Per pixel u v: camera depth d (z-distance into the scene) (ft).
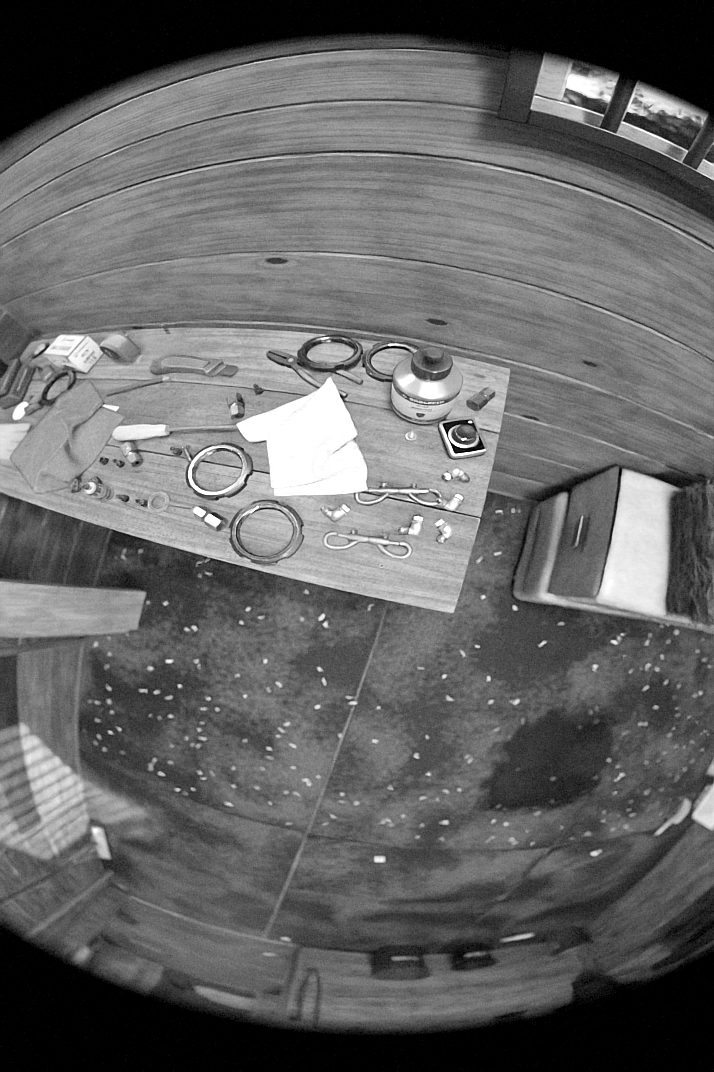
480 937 2.584
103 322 1.811
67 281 1.254
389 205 0.847
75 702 3.649
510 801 3.478
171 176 0.596
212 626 3.907
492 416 1.627
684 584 2.080
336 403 1.548
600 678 3.798
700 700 3.678
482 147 0.460
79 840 2.697
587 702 3.742
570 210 0.663
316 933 2.685
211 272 1.347
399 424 1.613
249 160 0.581
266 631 3.907
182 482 1.562
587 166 0.412
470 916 2.847
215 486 1.558
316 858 3.262
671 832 3.109
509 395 2.143
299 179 0.714
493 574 4.035
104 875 2.408
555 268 1.003
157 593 3.965
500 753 3.632
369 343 1.703
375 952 2.458
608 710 3.712
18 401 1.645
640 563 2.294
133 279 1.350
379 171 0.659
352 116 0.357
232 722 3.694
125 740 3.576
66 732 3.347
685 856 2.499
